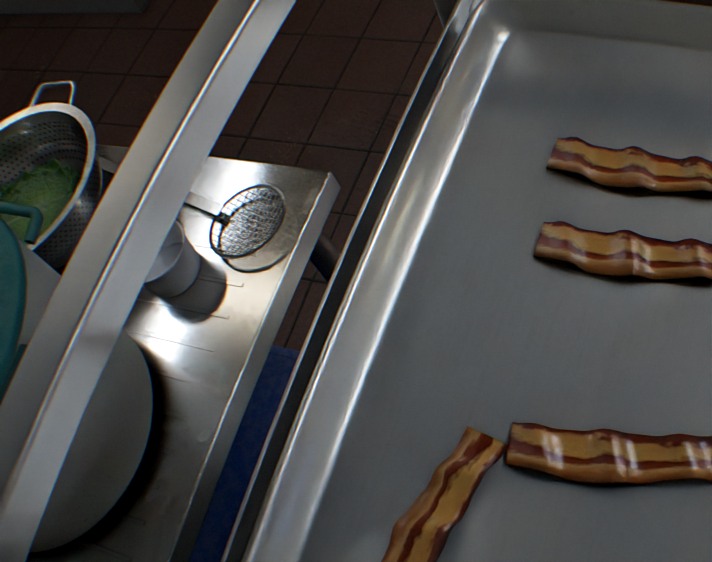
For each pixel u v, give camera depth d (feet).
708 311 1.599
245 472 4.671
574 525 1.468
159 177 1.123
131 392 3.002
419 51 7.790
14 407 0.994
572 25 1.908
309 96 7.740
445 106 1.806
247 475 4.663
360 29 8.021
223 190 3.617
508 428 1.552
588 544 1.452
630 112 1.805
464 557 1.467
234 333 3.313
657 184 1.707
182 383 3.251
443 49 1.893
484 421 1.563
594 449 1.499
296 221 3.494
